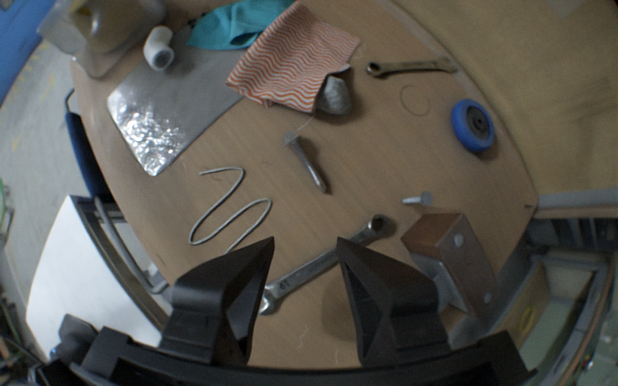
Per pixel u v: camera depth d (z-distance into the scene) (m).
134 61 0.305
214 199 0.312
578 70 0.115
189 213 0.309
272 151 0.319
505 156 0.350
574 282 0.867
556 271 1.067
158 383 0.062
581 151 0.193
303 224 0.319
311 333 0.316
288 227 0.318
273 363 0.311
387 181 0.329
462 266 0.235
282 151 0.320
